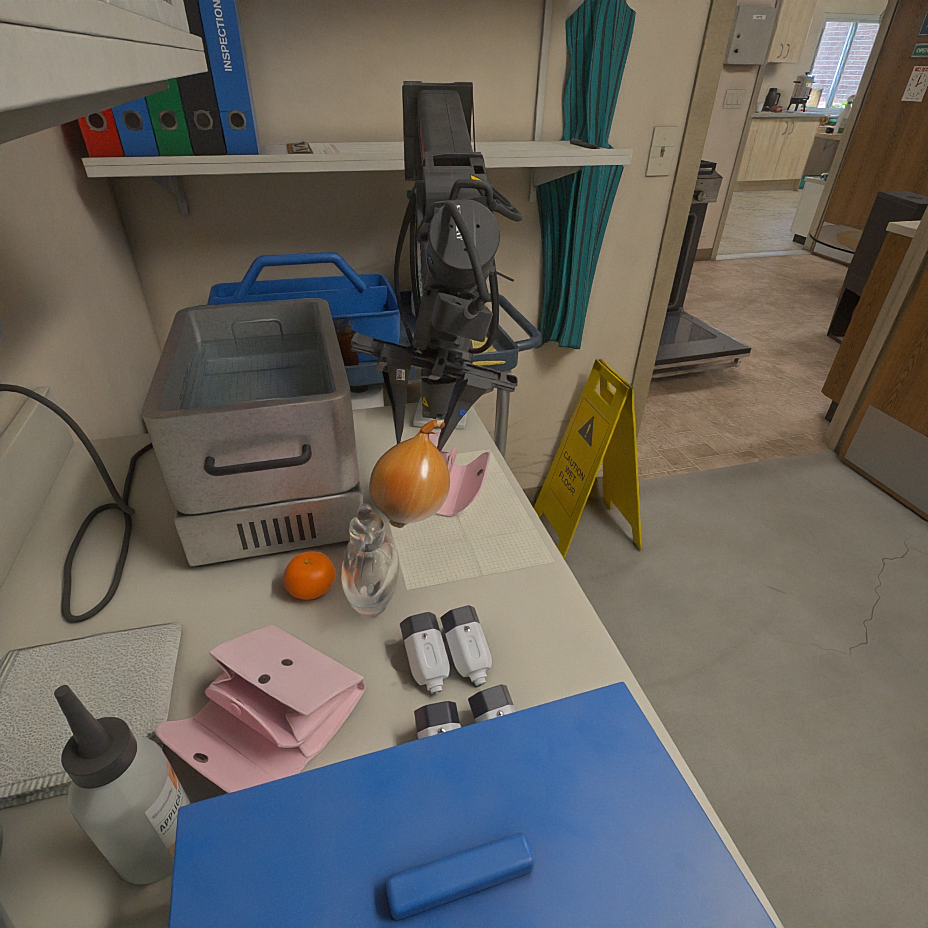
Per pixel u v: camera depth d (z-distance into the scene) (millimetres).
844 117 4883
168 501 722
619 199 1581
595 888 311
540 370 1823
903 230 2266
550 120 1424
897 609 1777
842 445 2477
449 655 541
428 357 565
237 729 473
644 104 1460
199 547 605
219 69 985
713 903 306
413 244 835
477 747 374
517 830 334
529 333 1325
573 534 1851
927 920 1126
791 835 1248
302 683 461
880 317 2235
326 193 1383
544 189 1493
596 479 2152
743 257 5056
